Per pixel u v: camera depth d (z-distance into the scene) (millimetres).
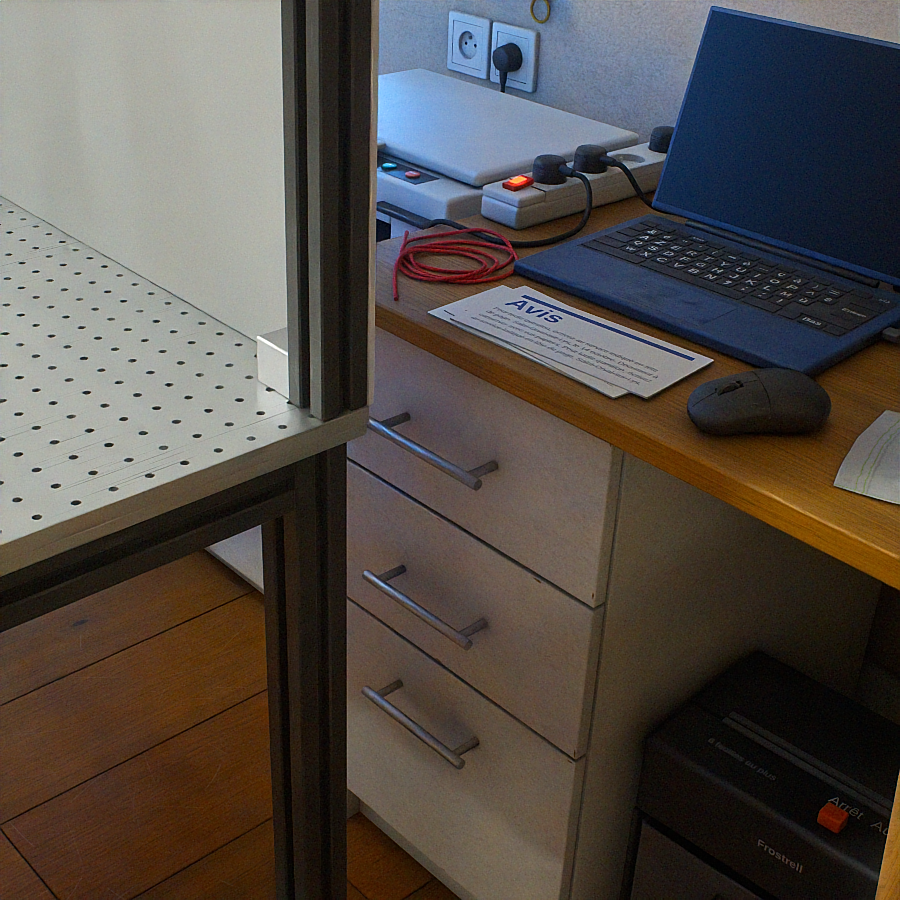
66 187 1159
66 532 777
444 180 1476
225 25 901
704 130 1341
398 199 1478
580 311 1172
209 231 1001
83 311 1038
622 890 1339
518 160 1487
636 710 1255
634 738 1275
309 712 1019
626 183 1454
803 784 1188
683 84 1614
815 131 1262
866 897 1107
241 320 1006
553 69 1763
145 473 824
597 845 1312
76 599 816
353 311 870
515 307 1174
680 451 967
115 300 1060
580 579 1128
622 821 1331
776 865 1171
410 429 1243
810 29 1261
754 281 1224
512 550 1186
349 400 903
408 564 1317
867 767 1210
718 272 1240
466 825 1391
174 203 1027
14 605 785
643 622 1195
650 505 1122
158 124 1008
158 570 2078
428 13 1908
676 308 1162
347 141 816
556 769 1240
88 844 1572
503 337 1116
